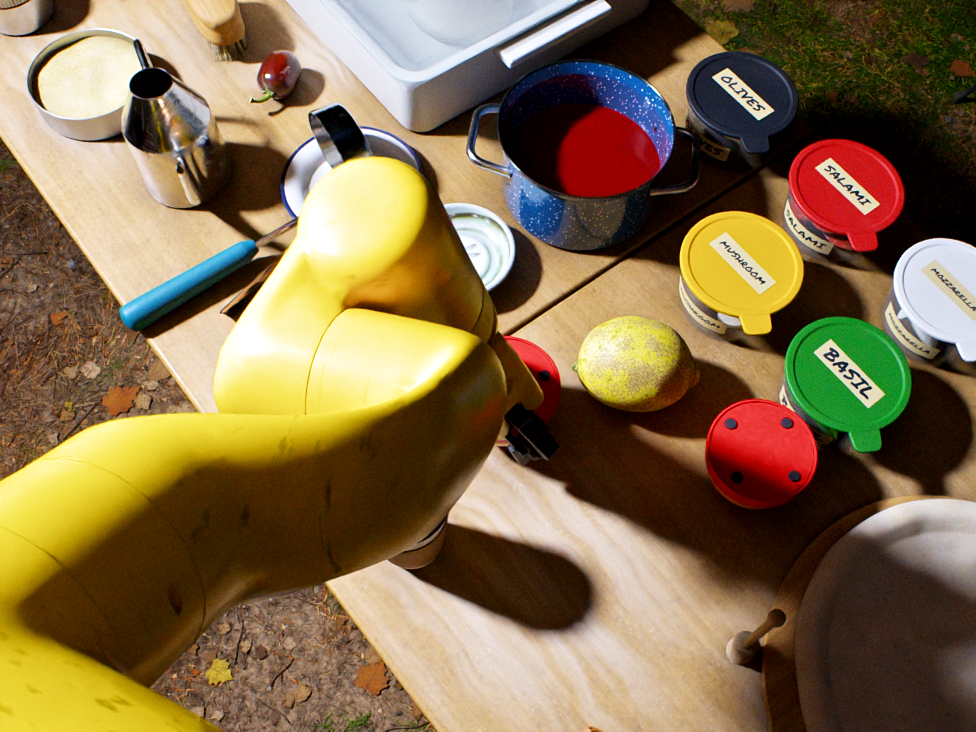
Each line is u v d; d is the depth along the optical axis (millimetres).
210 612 337
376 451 378
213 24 865
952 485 805
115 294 809
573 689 715
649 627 738
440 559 744
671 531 769
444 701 704
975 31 2215
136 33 917
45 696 242
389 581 734
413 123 881
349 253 462
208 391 781
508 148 852
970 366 851
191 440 342
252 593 371
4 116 868
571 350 822
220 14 865
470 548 750
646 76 946
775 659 727
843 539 754
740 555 766
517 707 707
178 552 316
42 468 311
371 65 864
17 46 900
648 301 847
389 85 859
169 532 315
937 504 771
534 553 752
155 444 333
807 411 755
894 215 835
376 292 472
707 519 775
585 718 708
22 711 236
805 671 707
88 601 280
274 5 944
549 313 834
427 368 439
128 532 302
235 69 909
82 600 279
